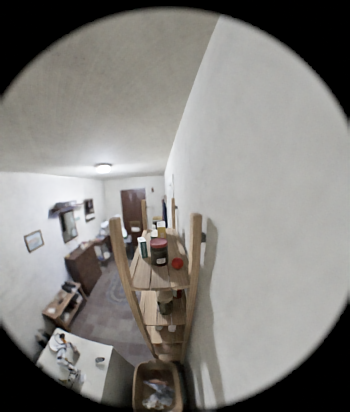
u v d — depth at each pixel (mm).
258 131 121
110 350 446
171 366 469
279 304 84
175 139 916
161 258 538
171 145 1090
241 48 59
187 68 228
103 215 3560
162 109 500
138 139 886
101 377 212
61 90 195
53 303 949
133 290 402
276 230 115
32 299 669
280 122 79
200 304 421
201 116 318
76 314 1223
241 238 197
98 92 292
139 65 206
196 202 489
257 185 149
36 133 353
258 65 59
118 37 84
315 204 59
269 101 80
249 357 84
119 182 3708
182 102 440
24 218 865
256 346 86
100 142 808
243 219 191
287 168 90
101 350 425
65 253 1666
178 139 780
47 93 169
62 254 1578
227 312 209
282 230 105
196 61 192
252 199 164
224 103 180
